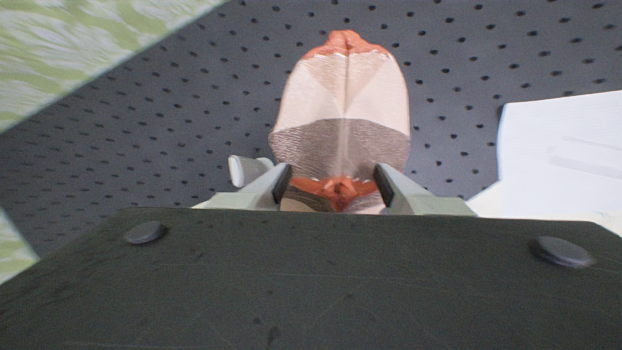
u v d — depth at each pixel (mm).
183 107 393
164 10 335
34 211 470
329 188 76
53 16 287
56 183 452
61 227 467
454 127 340
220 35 366
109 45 357
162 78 390
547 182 333
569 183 330
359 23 337
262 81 368
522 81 320
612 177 320
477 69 325
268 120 376
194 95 388
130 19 328
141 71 394
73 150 436
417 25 327
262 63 364
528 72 317
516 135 330
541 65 314
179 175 413
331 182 77
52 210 464
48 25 295
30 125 440
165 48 389
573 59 308
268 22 354
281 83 365
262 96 372
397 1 326
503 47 321
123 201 438
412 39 330
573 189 330
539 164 331
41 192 461
